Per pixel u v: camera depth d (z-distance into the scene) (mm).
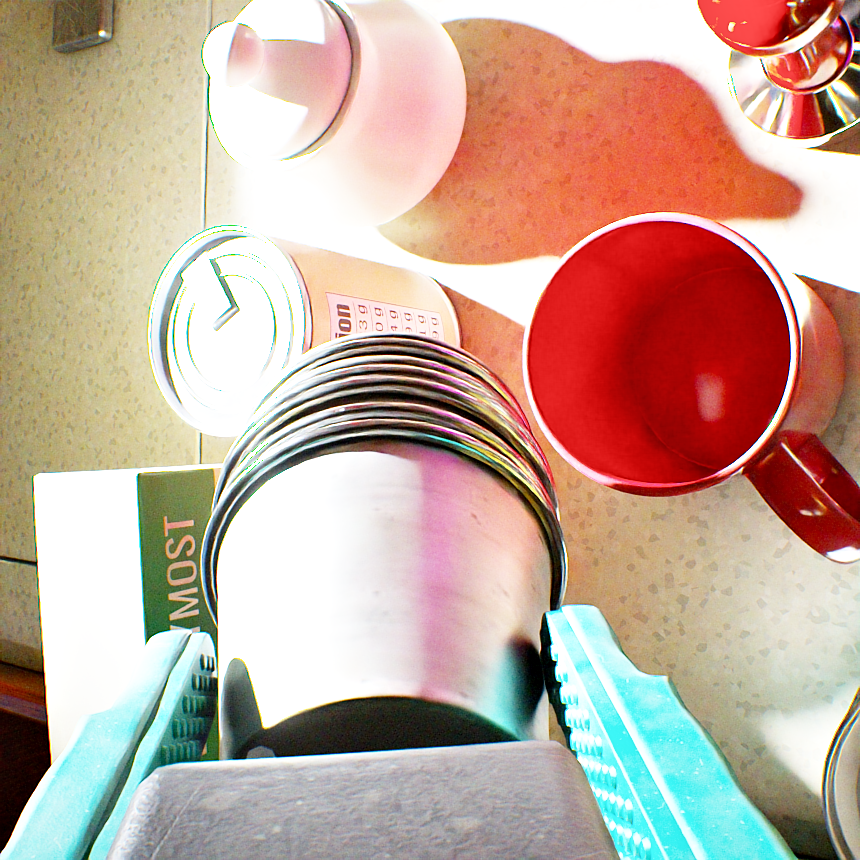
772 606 345
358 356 250
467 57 405
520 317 395
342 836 56
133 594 277
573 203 382
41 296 551
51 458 548
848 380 330
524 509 213
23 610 565
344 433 205
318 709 152
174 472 289
